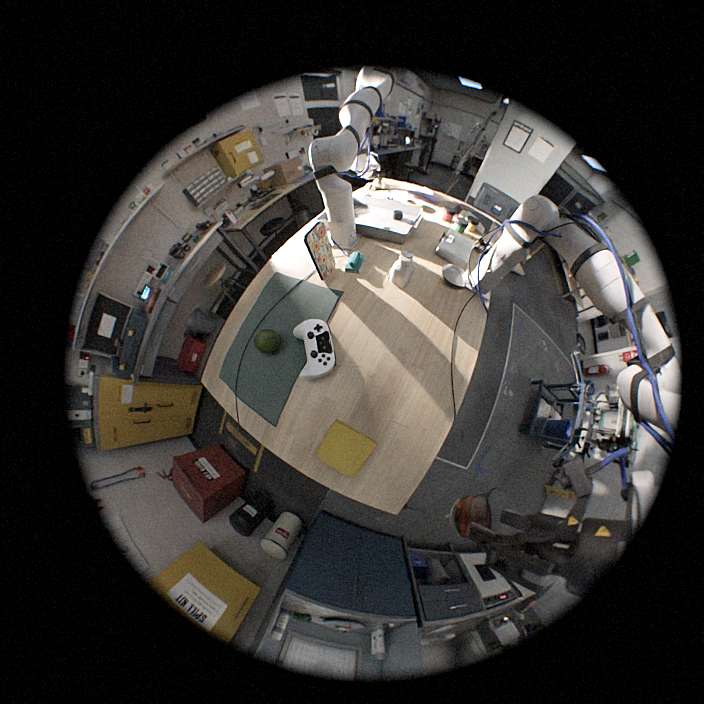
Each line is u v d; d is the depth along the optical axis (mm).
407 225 432
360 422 346
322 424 344
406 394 354
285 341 369
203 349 1027
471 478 1097
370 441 332
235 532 599
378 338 371
